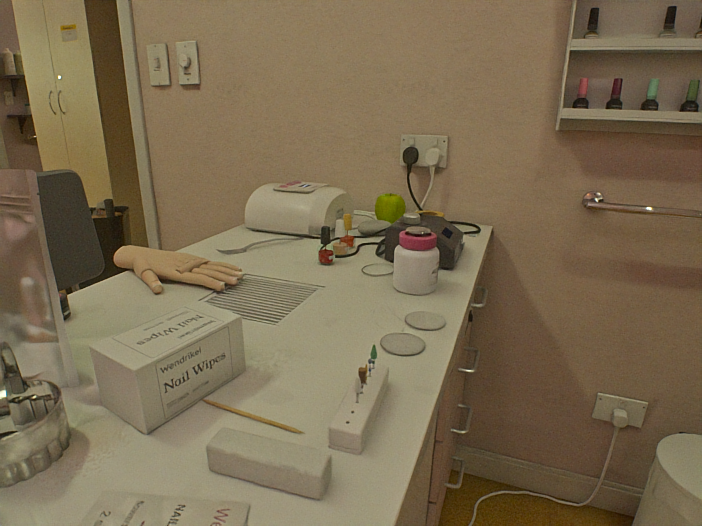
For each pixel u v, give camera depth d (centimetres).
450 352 50.2
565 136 94.2
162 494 31.0
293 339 52.8
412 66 101.4
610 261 98.4
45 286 39.0
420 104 103.4
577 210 97.8
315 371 46.4
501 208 103.8
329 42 106.7
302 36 108.6
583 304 103.5
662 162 88.8
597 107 89.8
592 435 112.5
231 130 124.4
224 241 91.4
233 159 127.2
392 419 39.2
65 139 297.8
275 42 111.7
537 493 121.9
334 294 65.7
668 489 84.7
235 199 131.2
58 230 105.5
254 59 115.2
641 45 79.5
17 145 405.6
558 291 104.8
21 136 407.9
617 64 86.2
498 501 119.5
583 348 106.7
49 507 29.6
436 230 76.7
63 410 34.7
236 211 132.4
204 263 72.2
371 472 33.4
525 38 91.2
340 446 35.4
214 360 41.9
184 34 120.6
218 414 39.6
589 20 83.3
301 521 29.2
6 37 381.8
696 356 97.5
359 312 60.0
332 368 46.9
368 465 34.0
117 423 38.1
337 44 106.1
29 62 288.6
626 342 102.4
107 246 226.6
